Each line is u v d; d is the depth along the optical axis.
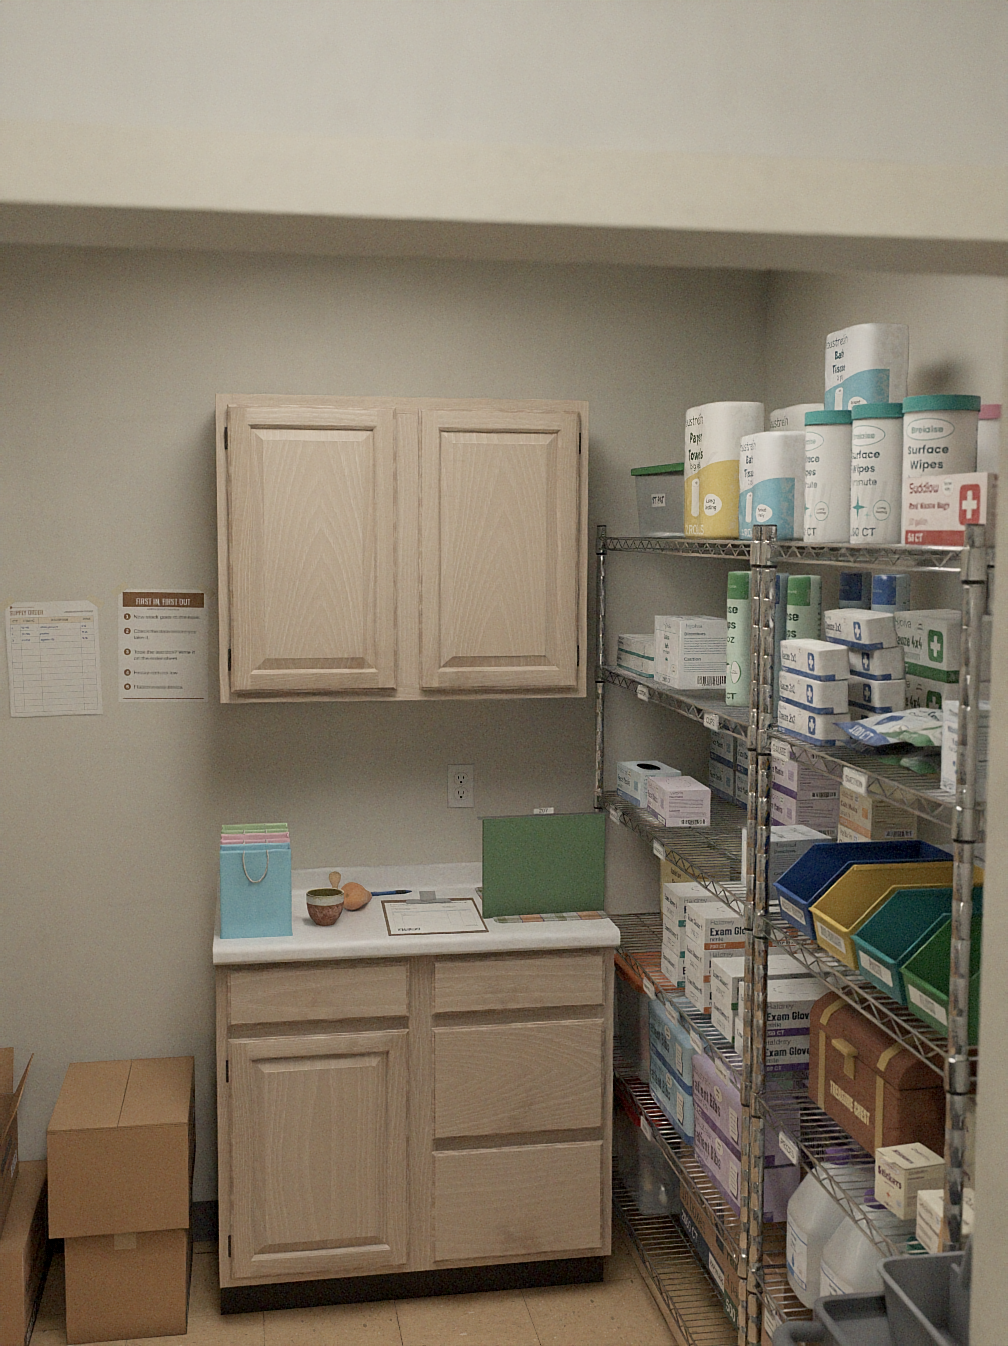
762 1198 2.690
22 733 3.635
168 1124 3.308
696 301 3.820
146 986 3.747
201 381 3.628
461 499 3.442
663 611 3.885
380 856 3.818
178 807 3.717
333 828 3.790
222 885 3.338
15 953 3.683
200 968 3.766
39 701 3.633
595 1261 3.617
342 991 3.346
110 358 3.587
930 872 2.466
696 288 3.817
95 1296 3.342
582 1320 3.450
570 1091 3.462
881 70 1.058
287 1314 3.473
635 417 3.822
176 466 3.637
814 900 2.460
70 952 3.706
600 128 1.028
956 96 1.070
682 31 1.031
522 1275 3.588
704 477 3.095
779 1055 2.771
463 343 3.728
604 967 3.452
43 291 3.546
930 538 2.036
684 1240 3.508
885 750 2.224
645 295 3.796
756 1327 2.710
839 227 1.052
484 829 3.505
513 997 3.417
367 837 3.807
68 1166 3.279
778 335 3.775
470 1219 3.450
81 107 0.969
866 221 1.055
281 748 3.747
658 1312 3.487
